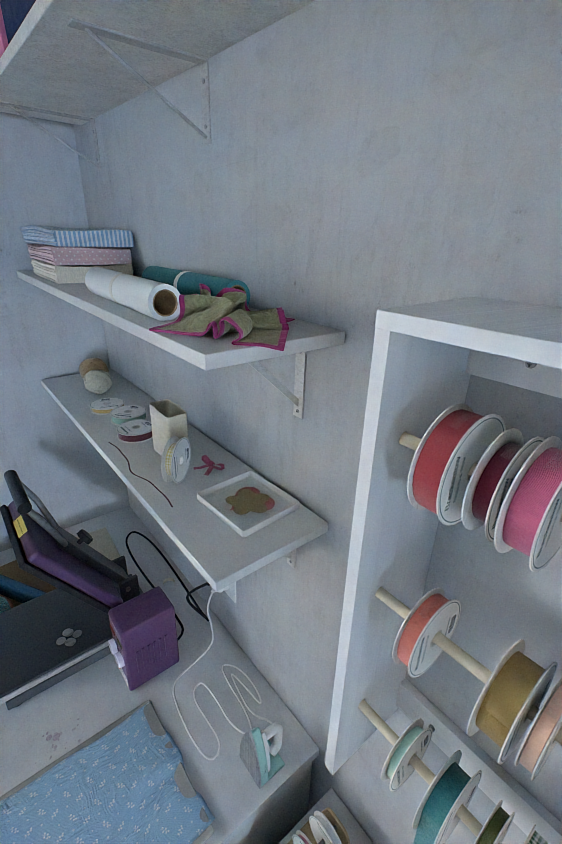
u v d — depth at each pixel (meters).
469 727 0.377
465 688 0.566
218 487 0.783
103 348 1.439
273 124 0.594
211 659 1.106
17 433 1.362
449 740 0.593
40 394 1.365
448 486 0.342
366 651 0.528
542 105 0.354
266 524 0.690
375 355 0.359
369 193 0.500
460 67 0.394
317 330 0.574
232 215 0.717
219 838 0.788
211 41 0.608
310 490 0.730
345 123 0.503
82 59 0.691
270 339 0.509
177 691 1.029
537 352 0.260
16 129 1.118
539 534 0.287
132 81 0.785
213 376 0.904
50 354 1.344
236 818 0.814
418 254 0.469
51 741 0.927
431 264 0.460
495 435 0.368
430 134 0.429
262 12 0.525
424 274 0.469
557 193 0.359
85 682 1.045
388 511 0.443
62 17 0.556
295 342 0.524
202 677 1.062
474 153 0.402
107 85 0.812
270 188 0.629
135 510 1.658
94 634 1.054
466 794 0.474
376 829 0.824
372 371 0.366
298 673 0.922
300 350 0.534
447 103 0.410
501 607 0.494
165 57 0.670
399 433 0.404
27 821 0.796
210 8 0.519
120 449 0.922
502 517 0.306
